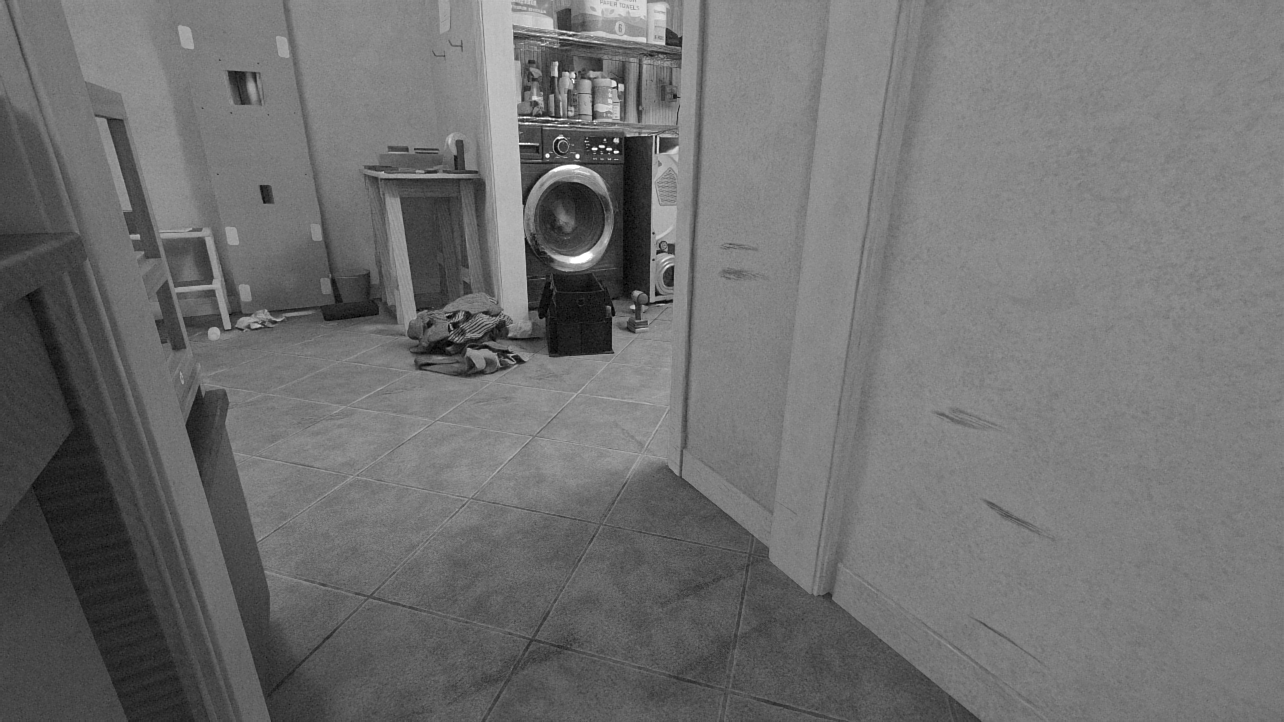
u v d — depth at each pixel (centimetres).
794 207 106.3
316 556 122.6
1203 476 62.3
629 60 360.8
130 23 254.0
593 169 311.8
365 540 127.9
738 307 125.0
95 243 43.4
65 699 51.0
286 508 138.9
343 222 320.9
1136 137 62.4
